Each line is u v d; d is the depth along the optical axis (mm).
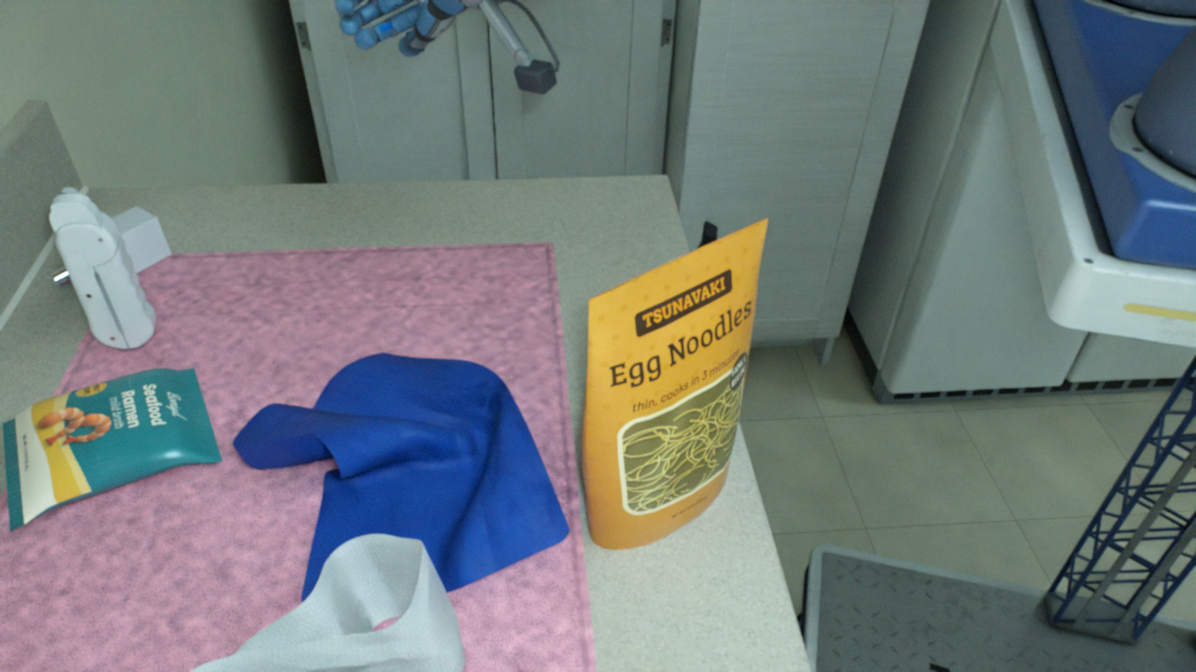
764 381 2087
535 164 1867
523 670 552
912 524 1789
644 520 602
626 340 511
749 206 1795
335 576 542
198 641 562
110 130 1061
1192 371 1129
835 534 1766
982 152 1550
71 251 687
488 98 1753
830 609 1431
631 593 599
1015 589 1471
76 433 647
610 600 595
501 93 1749
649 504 592
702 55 1568
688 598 597
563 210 944
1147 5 691
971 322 1814
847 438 1959
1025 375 1932
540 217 933
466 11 1639
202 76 1384
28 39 895
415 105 1757
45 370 744
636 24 1684
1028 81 700
